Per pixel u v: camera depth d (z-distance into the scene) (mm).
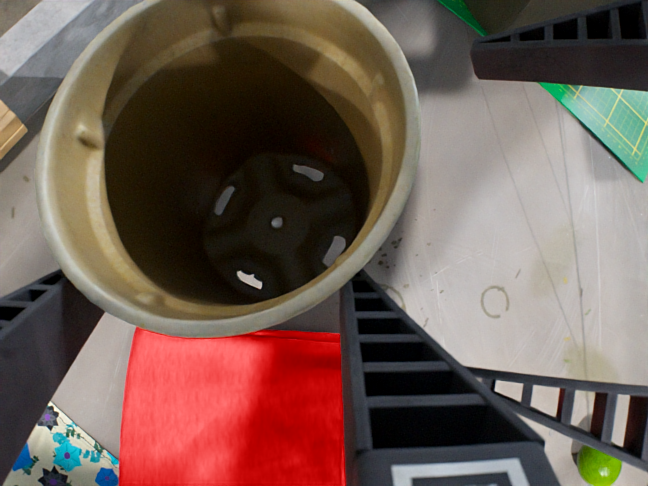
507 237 492
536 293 485
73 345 111
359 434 63
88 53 122
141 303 111
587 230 514
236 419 400
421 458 58
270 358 408
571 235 508
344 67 134
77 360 390
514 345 468
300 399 410
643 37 119
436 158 495
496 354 462
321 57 139
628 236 525
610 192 532
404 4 532
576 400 469
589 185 528
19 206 406
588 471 421
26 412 88
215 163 189
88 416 381
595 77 134
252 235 190
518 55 134
